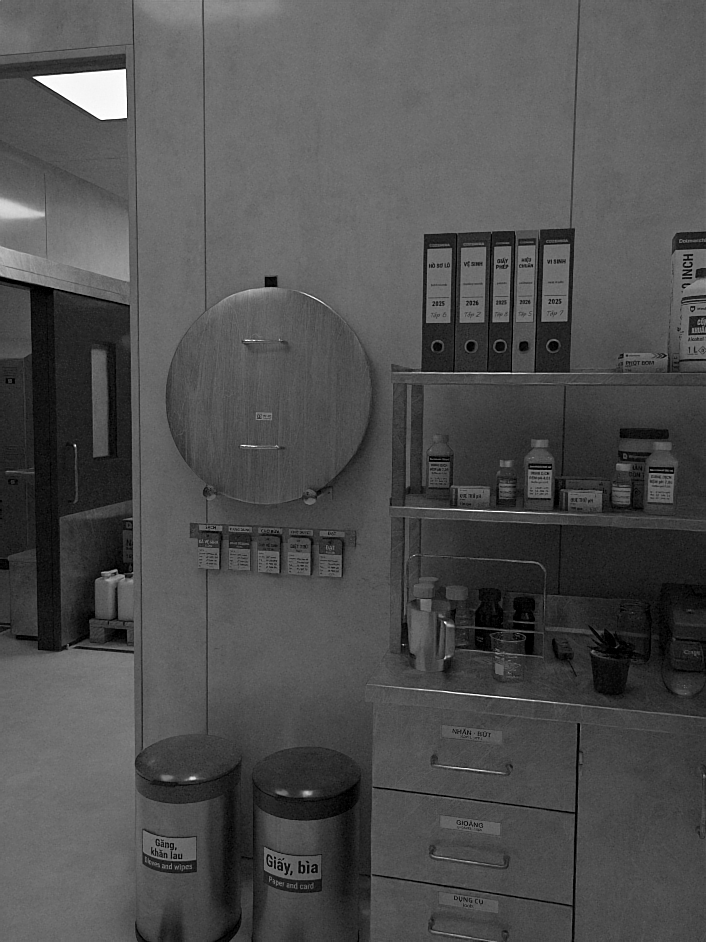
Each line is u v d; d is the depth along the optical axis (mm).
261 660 2493
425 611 1851
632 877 1718
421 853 1822
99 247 5251
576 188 2175
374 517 2375
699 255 1924
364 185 2306
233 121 2381
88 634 5162
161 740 2432
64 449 4846
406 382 1941
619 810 1713
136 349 2506
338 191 2325
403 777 1818
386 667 1901
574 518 1875
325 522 2411
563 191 2184
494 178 2222
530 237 1854
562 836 1745
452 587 2073
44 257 4695
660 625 2102
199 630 2534
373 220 2308
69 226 4926
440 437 2136
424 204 2271
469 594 2250
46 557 4852
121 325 5439
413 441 2218
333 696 2447
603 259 2173
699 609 1917
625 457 1996
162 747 2366
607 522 1858
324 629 2438
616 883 1726
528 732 1745
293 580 2448
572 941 1778
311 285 2365
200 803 2228
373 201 2304
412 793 1817
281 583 2458
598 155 2156
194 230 2435
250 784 2533
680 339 1852
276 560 2433
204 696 2547
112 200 5379
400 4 2245
